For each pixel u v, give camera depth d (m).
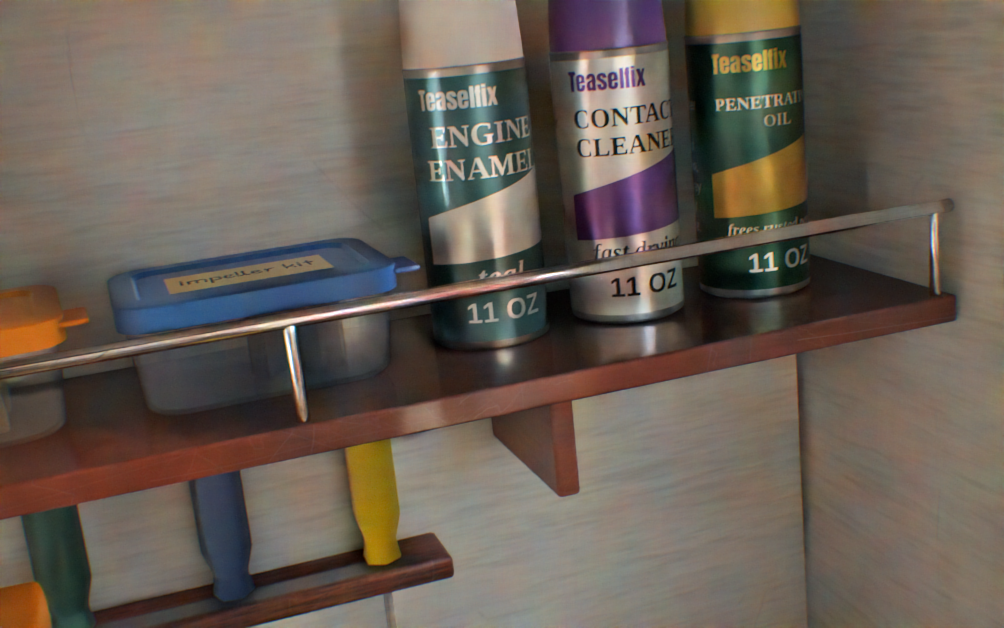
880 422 0.774
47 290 0.631
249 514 0.742
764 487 0.862
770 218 0.692
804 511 0.885
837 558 0.853
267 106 0.695
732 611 0.875
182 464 0.549
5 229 0.663
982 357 0.669
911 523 0.760
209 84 0.682
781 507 0.871
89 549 0.714
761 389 0.845
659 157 0.663
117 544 0.719
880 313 0.658
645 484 0.830
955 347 0.690
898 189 0.714
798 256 0.705
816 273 0.751
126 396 0.640
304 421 0.566
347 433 0.572
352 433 0.573
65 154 0.665
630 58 0.643
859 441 0.800
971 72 0.638
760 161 0.683
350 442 0.573
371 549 0.740
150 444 0.560
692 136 0.708
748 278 0.701
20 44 0.647
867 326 0.657
